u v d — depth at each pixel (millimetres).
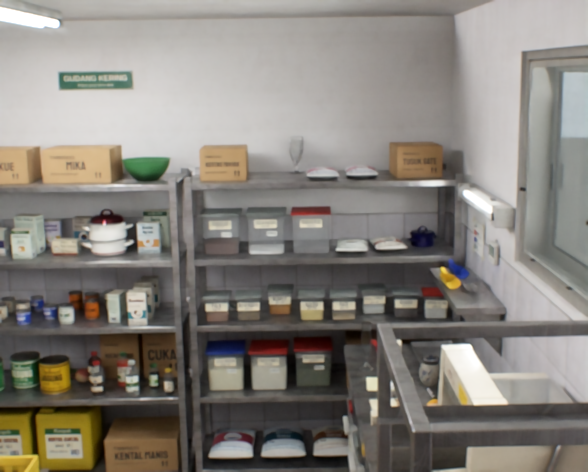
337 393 4244
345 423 3883
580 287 2541
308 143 4458
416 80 4404
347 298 4621
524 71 3069
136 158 4257
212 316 4201
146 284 4333
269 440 4450
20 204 4497
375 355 3945
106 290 4476
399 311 4220
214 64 4372
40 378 4299
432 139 4464
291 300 4592
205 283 4556
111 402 4209
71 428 4324
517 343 3177
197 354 4166
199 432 4245
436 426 1081
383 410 1536
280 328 4148
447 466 2357
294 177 4210
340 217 4534
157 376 4322
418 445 1072
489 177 3607
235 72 4381
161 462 4362
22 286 4580
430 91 4416
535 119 2987
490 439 1072
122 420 4583
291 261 4084
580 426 1075
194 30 4337
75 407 4404
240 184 4008
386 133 4454
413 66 4390
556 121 2748
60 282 4579
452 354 2576
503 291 3380
